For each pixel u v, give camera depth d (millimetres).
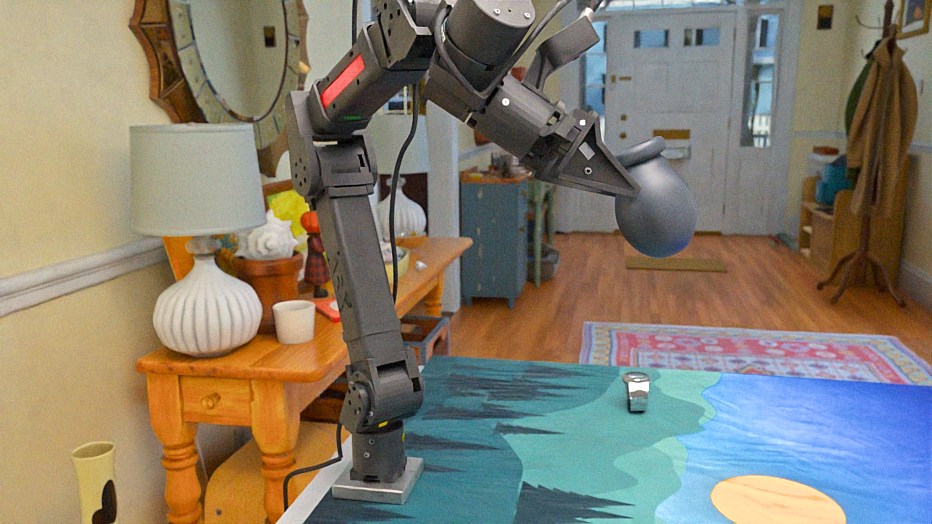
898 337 4118
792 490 872
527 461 946
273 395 1511
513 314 4632
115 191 1580
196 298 1485
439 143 4495
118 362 1607
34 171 1369
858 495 862
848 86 6578
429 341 2463
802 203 6039
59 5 1418
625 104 7209
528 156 673
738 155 7137
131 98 1623
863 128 4654
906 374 3538
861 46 6261
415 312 4703
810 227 6090
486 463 941
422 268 2329
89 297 1515
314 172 843
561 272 5771
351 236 851
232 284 1544
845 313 4584
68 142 1447
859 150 4672
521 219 4874
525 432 1029
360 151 880
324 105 831
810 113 6894
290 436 1547
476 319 4533
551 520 812
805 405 1113
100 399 1557
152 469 1736
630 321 4457
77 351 1488
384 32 686
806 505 841
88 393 1522
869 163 4630
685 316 4551
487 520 814
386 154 2653
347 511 835
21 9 1333
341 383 2118
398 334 853
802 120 6919
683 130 7139
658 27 7015
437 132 4484
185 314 1473
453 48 615
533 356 3858
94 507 1303
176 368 1516
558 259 5853
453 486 886
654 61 7080
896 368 3615
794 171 7018
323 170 847
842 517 817
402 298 2007
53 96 1408
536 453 967
